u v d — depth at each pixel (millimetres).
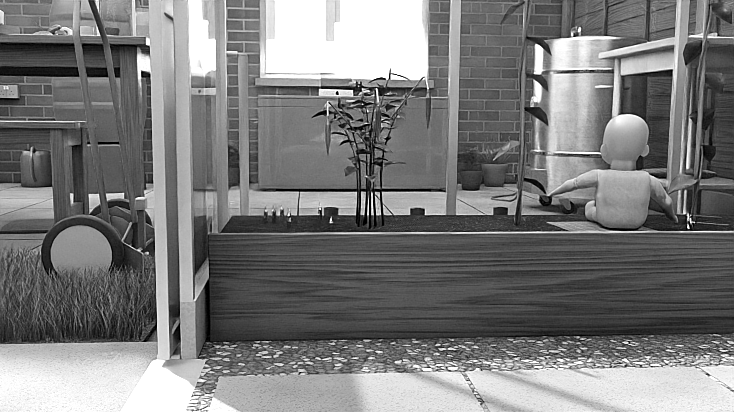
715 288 1640
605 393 1282
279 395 1260
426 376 1359
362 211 3722
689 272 1630
